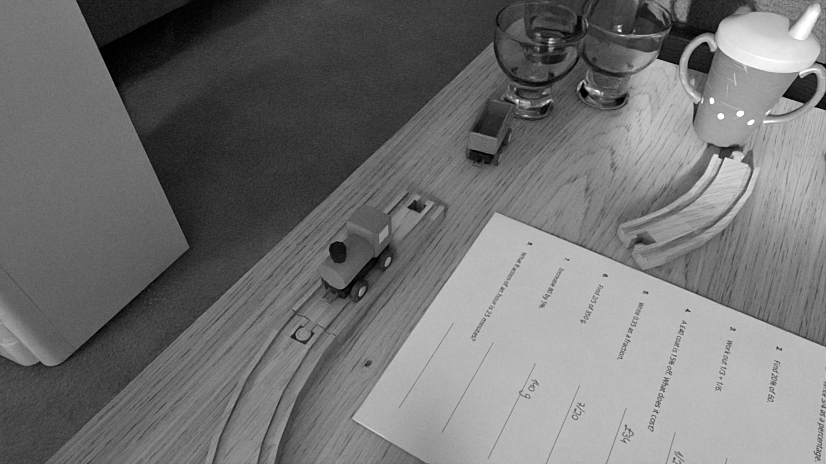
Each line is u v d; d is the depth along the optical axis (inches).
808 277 16.83
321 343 14.74
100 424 13.56
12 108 25.42
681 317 15.71
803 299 16.28
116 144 31.07
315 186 44.24
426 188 19.24
